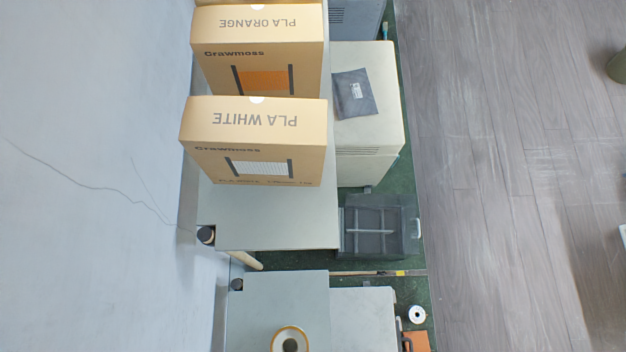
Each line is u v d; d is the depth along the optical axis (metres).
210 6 0.574
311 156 0.542
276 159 0.557
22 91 0.312
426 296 1.456
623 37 2.878
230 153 0.538
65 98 0.368
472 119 2.605
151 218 0.570
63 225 0.361
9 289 0.295
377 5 1.412
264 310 0.939
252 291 0.954
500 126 2.592
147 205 0.556
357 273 2.099
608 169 2.504
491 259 2.281
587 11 2.956
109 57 0.454
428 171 2.464
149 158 0.566
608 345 2.137
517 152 2.528
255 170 0.611
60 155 0.358
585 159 2.524
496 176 2.465
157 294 0.589
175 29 0.697
